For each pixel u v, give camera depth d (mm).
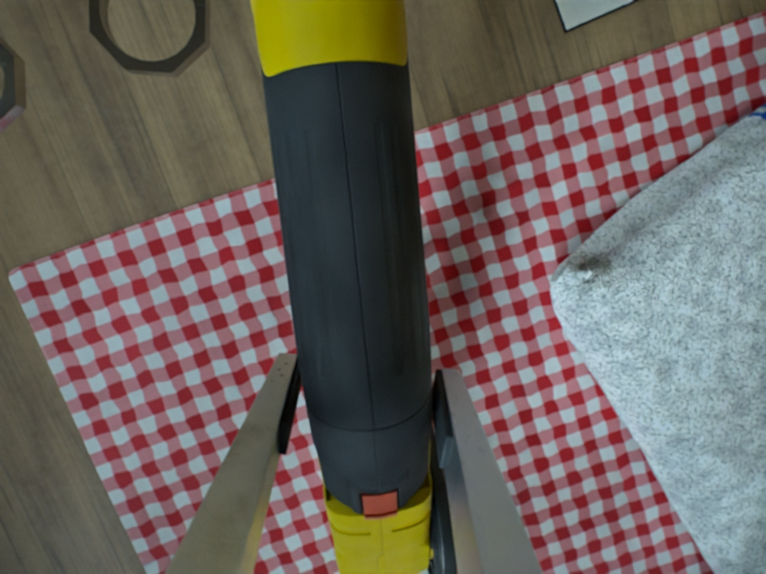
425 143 258
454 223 264
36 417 263
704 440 256
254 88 249
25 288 253
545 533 293
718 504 267
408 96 137
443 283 268
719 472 260
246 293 262
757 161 236
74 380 261
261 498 122
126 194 251
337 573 287
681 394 251
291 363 167
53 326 257
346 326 133
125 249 254
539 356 278
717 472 260
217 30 244
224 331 263
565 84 258
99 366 261
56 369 260
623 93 261
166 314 260
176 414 267
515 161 262
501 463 285
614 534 296
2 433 263
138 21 241
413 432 153
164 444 269
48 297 255
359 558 196
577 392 282
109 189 250
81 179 249
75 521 273
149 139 249
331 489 173
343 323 133
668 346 245
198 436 270
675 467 265
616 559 299
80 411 264
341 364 137
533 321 275
